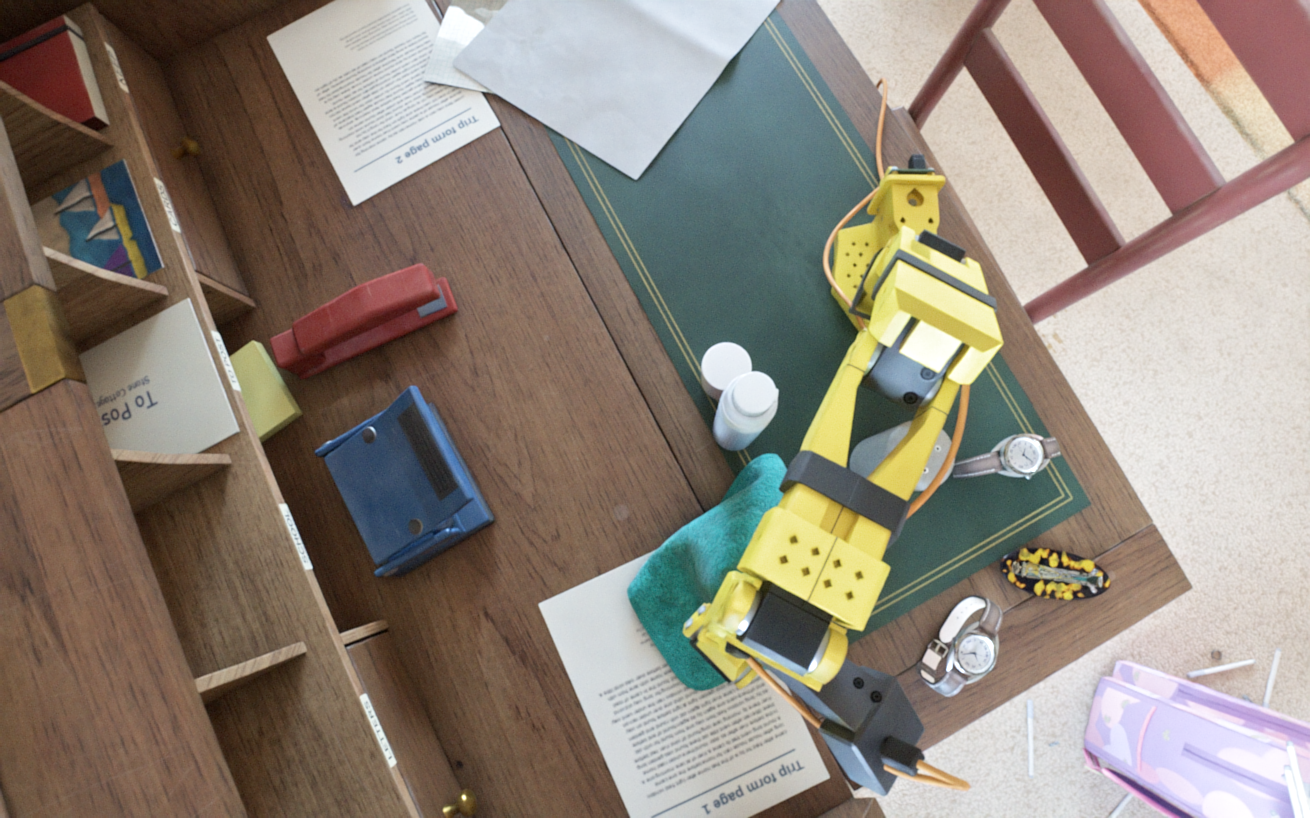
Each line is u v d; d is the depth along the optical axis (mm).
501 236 499
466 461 471
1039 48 1374
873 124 512
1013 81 692
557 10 531
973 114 1348
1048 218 1306
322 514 466
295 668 380
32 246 233
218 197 510
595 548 459
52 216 431
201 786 196
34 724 200
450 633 451
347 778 369
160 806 195
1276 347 1255
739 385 324
